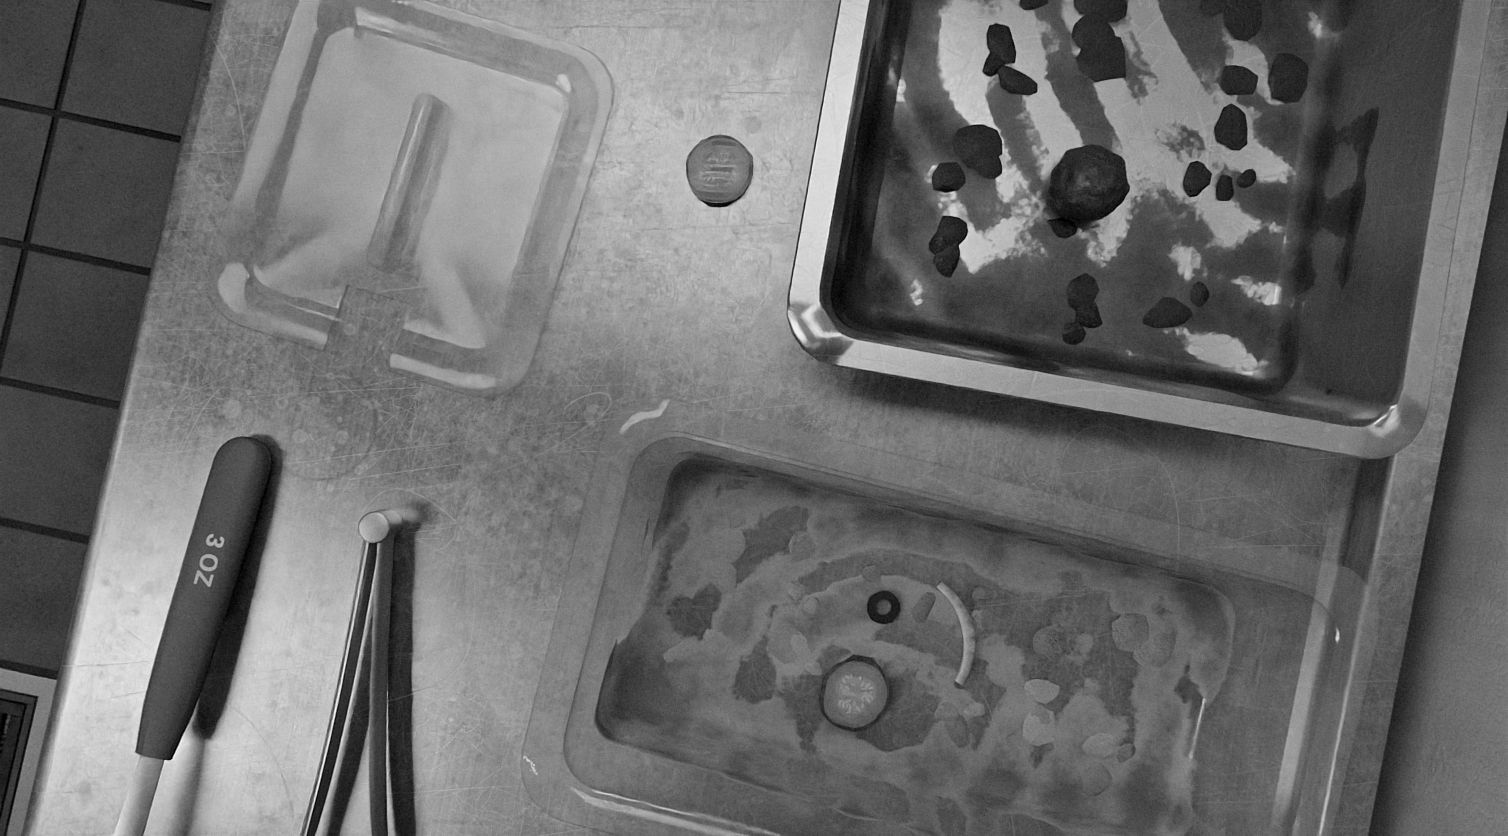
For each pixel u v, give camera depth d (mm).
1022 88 648
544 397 647
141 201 1554
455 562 644
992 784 637
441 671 642
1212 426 547
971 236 647
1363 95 617
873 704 635
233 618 643
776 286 649
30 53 1560
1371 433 547
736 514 641
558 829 640
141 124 1557
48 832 639
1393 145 584
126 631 643
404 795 640
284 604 643
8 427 1546
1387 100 595
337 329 648
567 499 645
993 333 644
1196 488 646
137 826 614
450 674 642
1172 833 631
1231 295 646
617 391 647
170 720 617
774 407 647
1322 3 651
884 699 635
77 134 1557
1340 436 547
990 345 638
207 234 649
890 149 648
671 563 641
